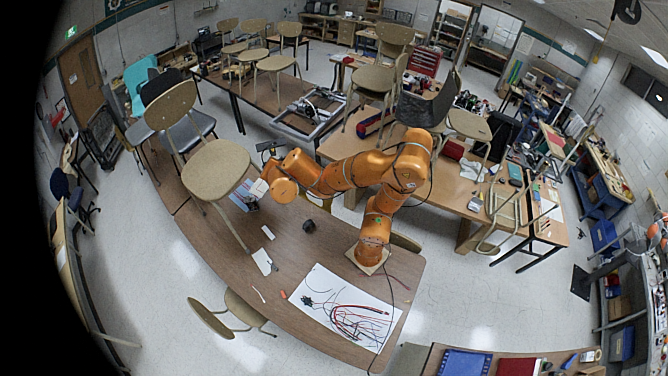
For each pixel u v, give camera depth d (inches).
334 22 246.25
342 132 70.91
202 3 103.73
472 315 54.12
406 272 39.97
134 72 30.66
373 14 216.69
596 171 117.35
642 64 77.29
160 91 28.92
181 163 27.33
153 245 36.57
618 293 44.53
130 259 24.64
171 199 33.62
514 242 80.81
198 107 102.96
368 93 62.00
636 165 76.86
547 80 187.57
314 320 27.83
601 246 73.18
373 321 30.26
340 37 232.50
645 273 30.50
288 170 24.77
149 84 24.86
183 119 36.97
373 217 30.93
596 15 74.45
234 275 28.83
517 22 247.12
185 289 33.63
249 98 75.24
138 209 41.30
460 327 50.42
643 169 69.28
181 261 40.04
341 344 25.32
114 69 44.93
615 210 85.06
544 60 182.56
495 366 22.74
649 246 32.80
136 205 41.67
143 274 25.46
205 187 26.28
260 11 173.37
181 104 25.50
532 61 192.20
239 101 117.63
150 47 73.67
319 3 219.97
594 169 123.16
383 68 65.96
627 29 55.66
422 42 228.30
